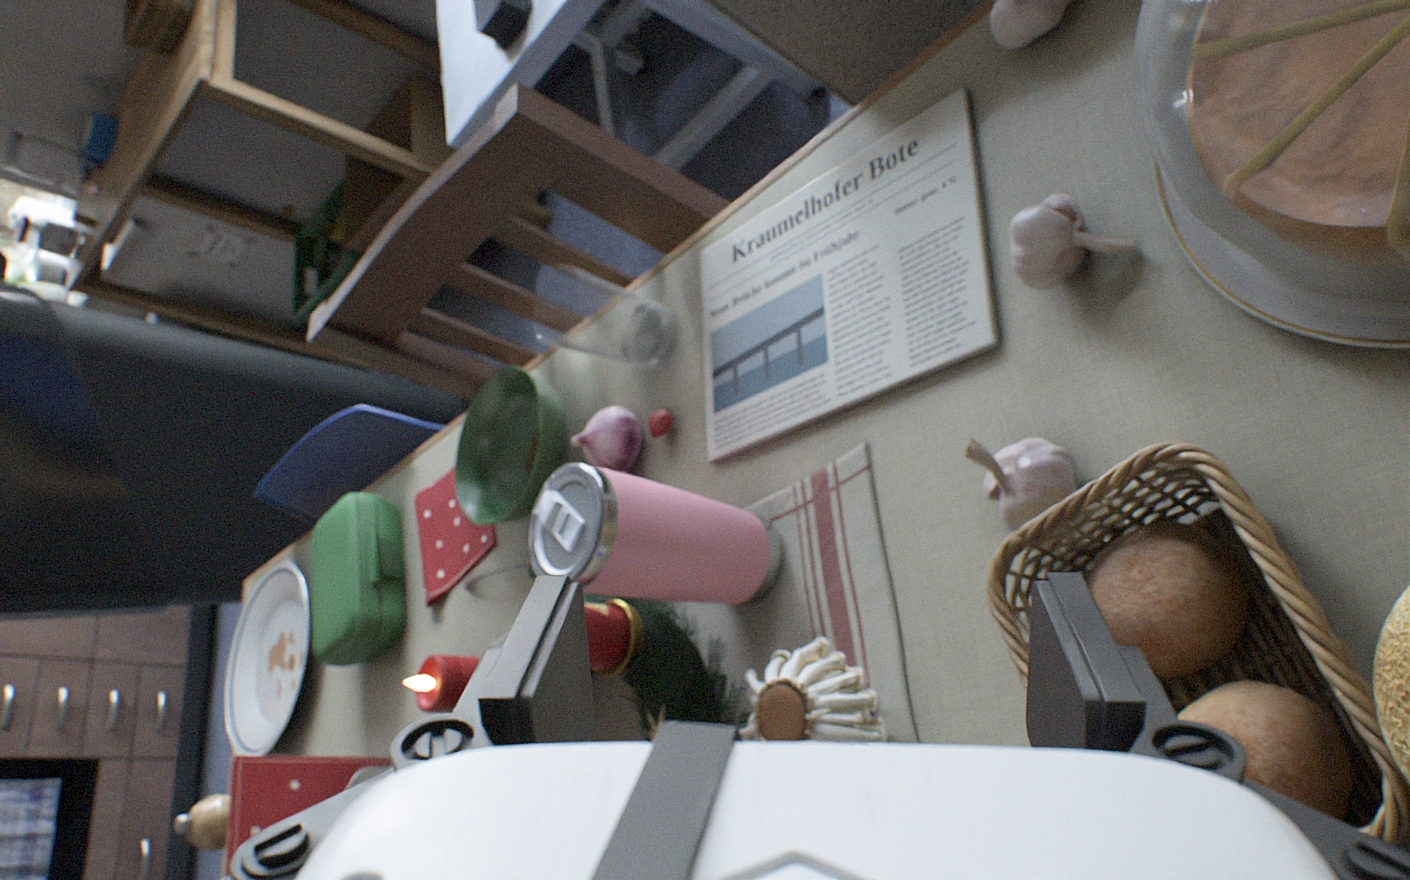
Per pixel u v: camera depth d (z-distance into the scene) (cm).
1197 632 56.7
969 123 79.6
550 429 105.6
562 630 17.8
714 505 82.8
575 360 114.0
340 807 15.0
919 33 96.2
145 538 216.3
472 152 98.8
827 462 84.3
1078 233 67.9
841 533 81.5
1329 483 57.8
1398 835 47.0
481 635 117.4
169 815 360.4
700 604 91.9
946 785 11.6
